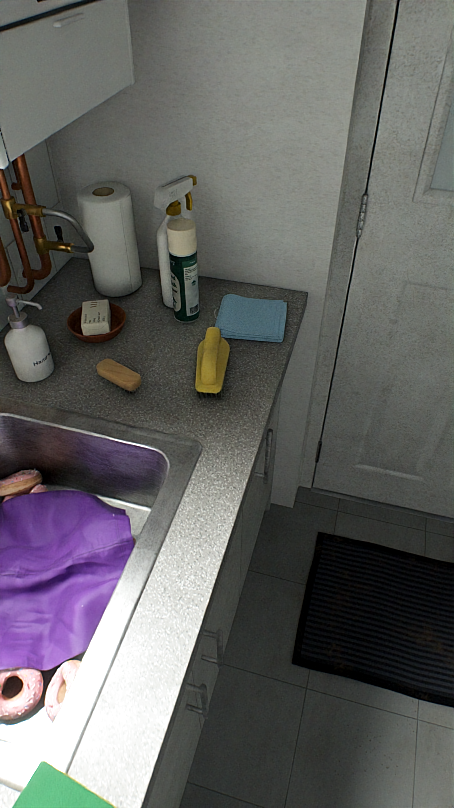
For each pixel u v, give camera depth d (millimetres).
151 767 573
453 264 1214
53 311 1188
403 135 1058
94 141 1147
